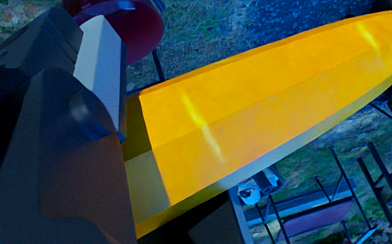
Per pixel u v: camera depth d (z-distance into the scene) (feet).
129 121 0.257
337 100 0.284
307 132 0.283
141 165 0.249
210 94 0.268
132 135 0.253
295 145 0.289
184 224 0.299
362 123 10.374
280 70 0.278
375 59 0.291
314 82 0.277
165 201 0.255
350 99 0.287
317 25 6.663
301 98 0.276
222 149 0.263
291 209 13.394
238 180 0.284
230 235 0.270
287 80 0.274
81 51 0.237
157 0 4.322
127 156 0.247
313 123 0.280
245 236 0.277
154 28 4.615
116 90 0.211
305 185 12.944
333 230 19.414
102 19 0.265
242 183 6.507
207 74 0.274
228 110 0.263
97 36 0.242
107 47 0.239
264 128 0.270
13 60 0.188
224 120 0.261
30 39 0.203
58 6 4.925
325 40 0.290
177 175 0.256
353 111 0.303
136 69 6.233
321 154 11.227
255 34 6.399
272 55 0.283
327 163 11.921
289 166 11.245
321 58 0.283
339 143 10.989
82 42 0.250
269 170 6.187
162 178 0.253
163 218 0.268
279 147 0.277
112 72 0.221
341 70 0.283
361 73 0.288
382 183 15.375
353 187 13.620
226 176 0.267
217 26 6.003
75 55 0.231
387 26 0.300
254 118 0.267
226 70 0.276
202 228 0.287
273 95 0.269
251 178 6.458
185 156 0.256
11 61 0.188
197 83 0.271
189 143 0.256
